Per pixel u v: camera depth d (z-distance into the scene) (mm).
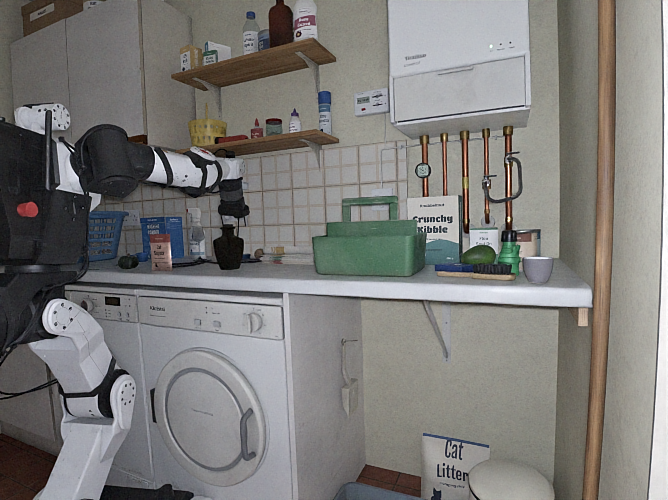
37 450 1843
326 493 1323
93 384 1082
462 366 1482
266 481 1195
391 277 1035
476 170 1403
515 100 1067
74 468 1039
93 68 1738
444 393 1519
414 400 1572
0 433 2000
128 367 1419
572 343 1031
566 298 796
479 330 1445
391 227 1119
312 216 1686
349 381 1439
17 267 900
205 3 1837
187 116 1861
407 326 1559
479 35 1090
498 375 1430
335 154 1617
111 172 875
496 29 1071
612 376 626
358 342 1604
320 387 1282
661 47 411
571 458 1006
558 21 1232
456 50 1119
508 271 914
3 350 842
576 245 978
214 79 1728
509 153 1262
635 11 491
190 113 1878
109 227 2240
